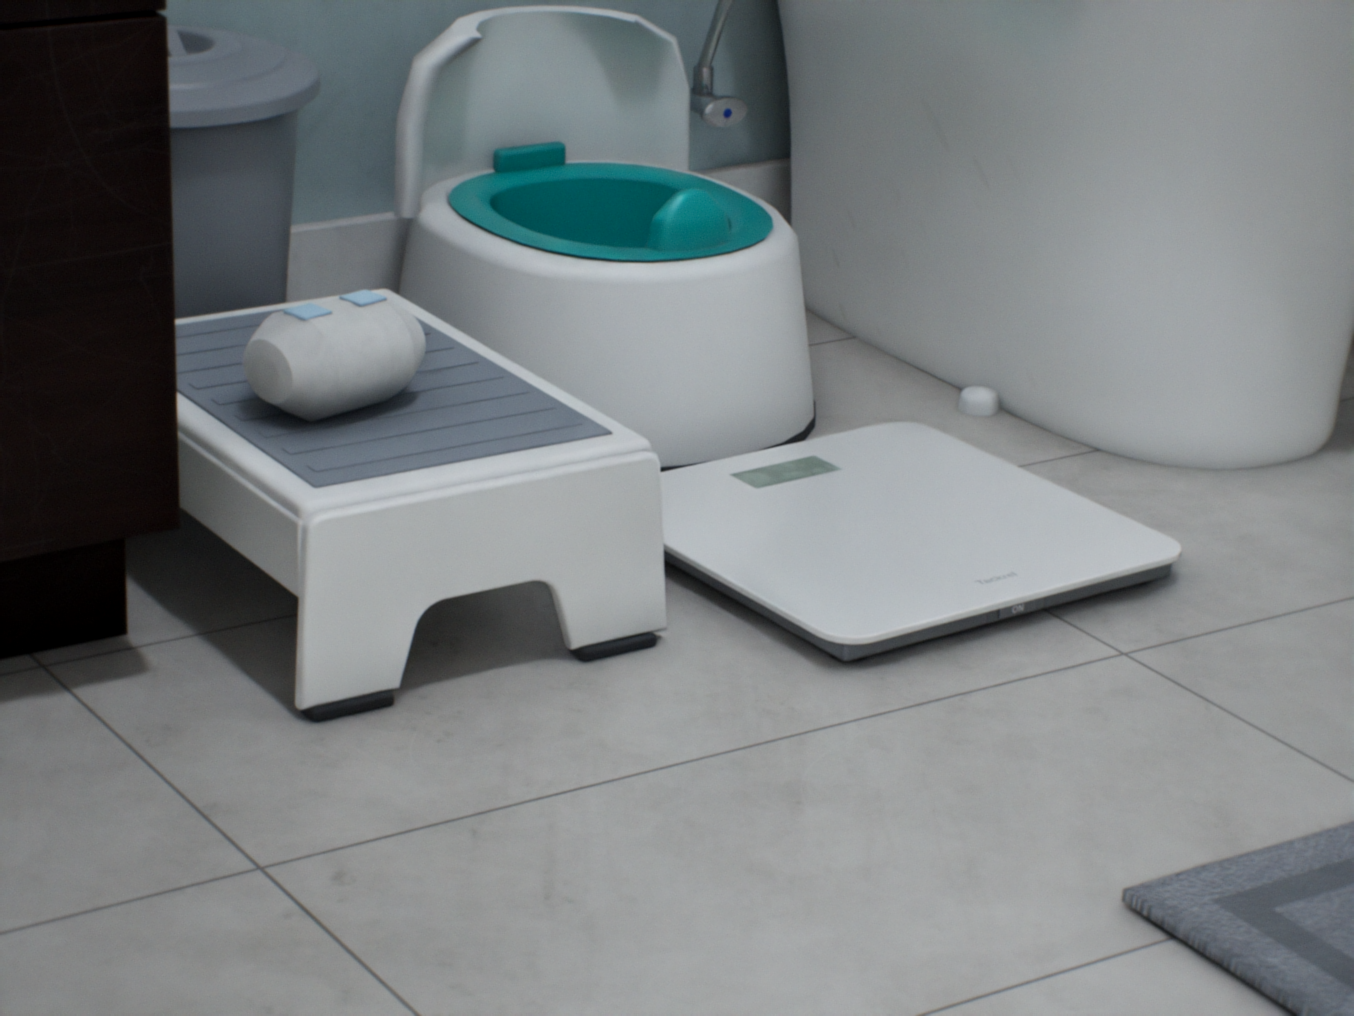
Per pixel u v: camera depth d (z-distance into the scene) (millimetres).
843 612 2037
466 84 2463
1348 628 2107
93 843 1767
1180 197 2280
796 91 2631
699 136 2706
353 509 1889
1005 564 2122
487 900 1721
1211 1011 1641
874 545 2145
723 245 2324
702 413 2320
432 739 1902
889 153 2524
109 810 1804
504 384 2079
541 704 1953
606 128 2535
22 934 1671
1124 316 2348
